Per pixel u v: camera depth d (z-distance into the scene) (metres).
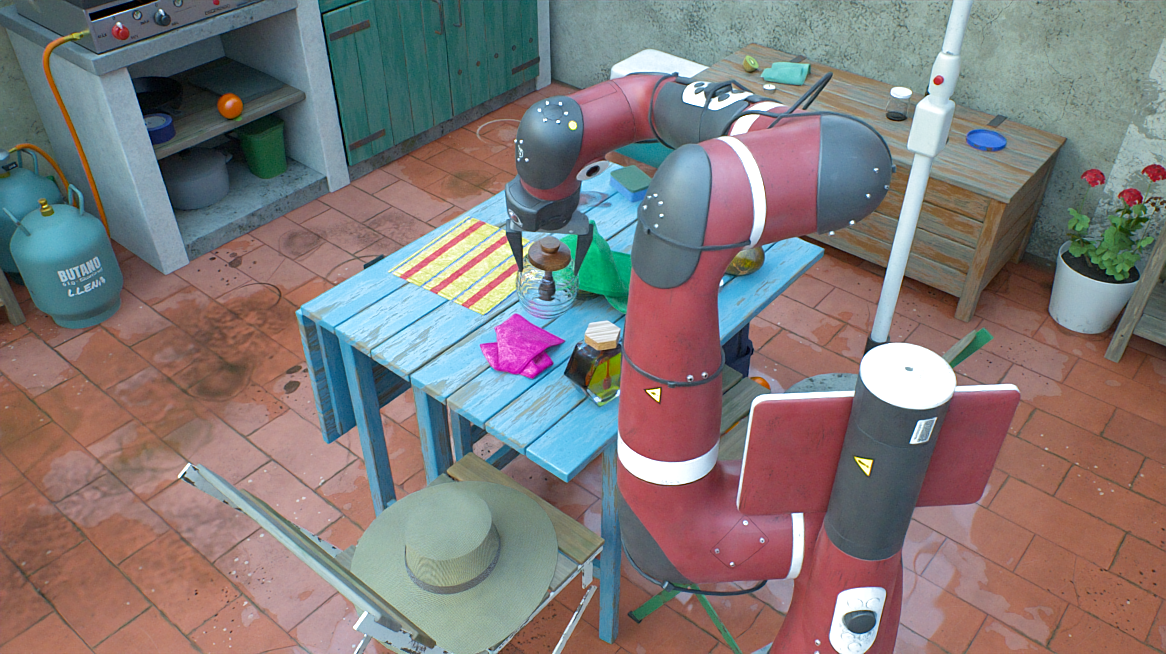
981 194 2.699
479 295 1.811
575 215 1.360
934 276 2.929
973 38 2.992
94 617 2.112
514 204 1.257
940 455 0.940
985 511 2.354
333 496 2.384
